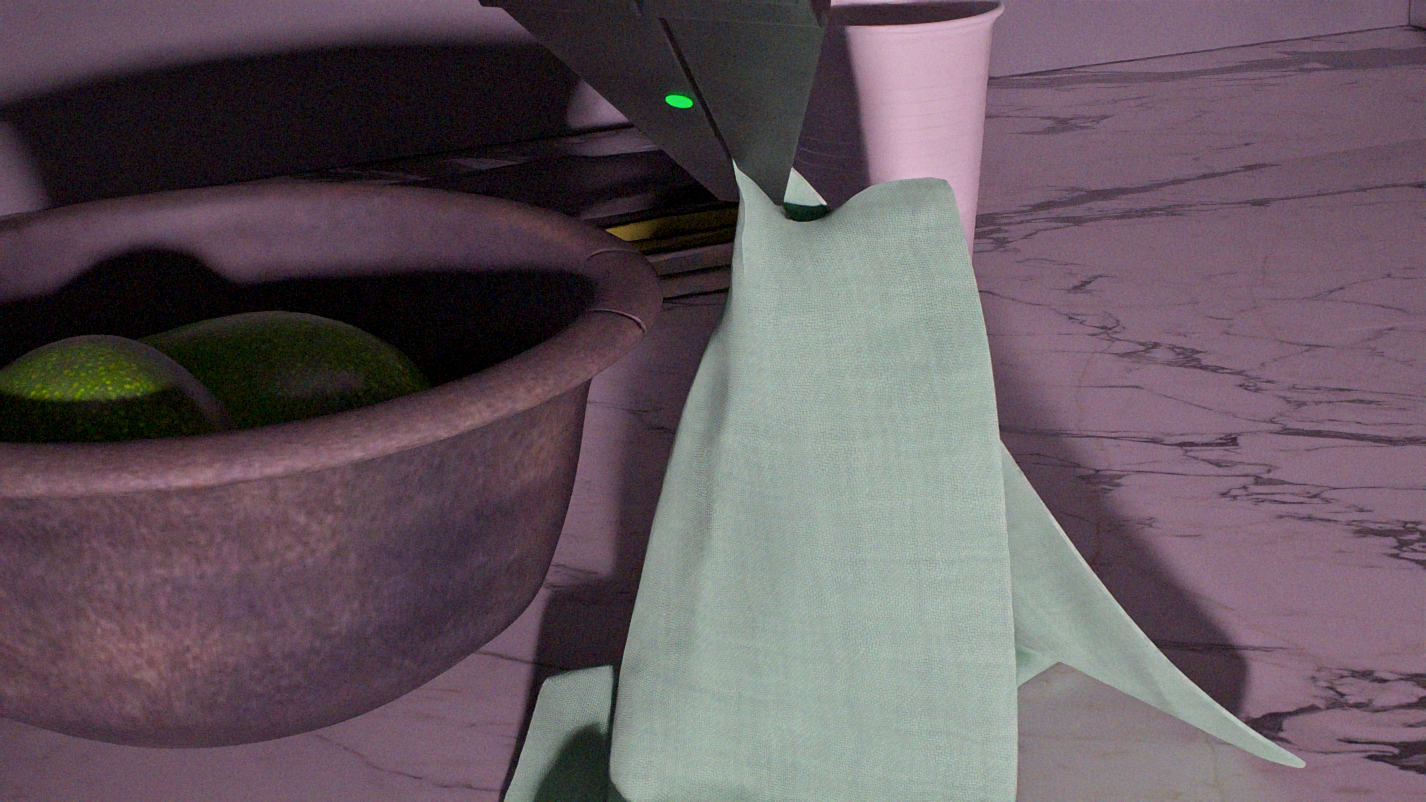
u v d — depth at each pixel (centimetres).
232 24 96.4
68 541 45.1
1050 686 52.1
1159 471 63.8
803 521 43.3
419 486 46.8
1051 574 45.6
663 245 81.7
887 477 42.7
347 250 60.1
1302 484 62.4
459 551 48.4
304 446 43.8
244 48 96.9
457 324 58.6
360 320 60.0
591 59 38.7
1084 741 49.6
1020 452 65.5
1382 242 83.3
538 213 57.6
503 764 49.8
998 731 43.5
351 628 47.5
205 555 45.5
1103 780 48.0
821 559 43.5
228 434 44.0
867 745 44.6
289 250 60.3
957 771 43.9
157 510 44.6
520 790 48.2
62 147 95.0
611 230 82.1
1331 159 94.6
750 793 45.8
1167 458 64.6
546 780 48.5
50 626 46.3
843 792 44.9
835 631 44.0
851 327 42.4
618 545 60.6
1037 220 87.7
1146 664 45.6
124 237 59.9
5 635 46.8
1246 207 88.3
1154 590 56.6
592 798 47.9
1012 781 43.5
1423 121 100.1
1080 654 47.1
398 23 99.1
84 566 45.5
